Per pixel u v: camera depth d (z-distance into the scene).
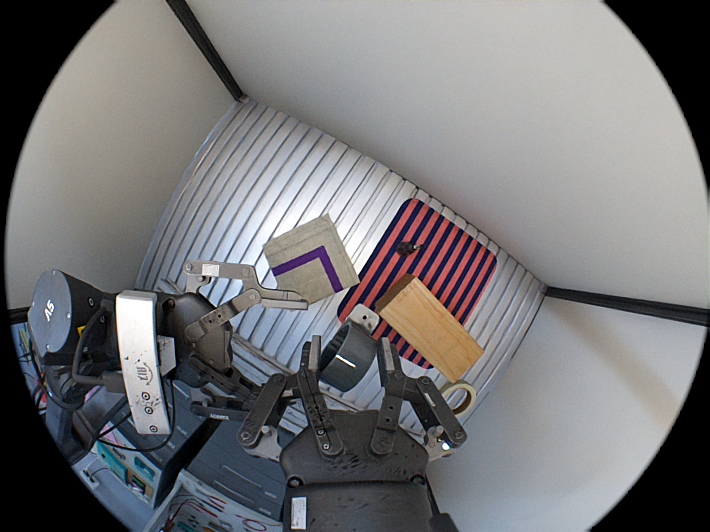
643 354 0.181
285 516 0.067
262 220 0.494
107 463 0.443
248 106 0.490
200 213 0.487
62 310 0.072
